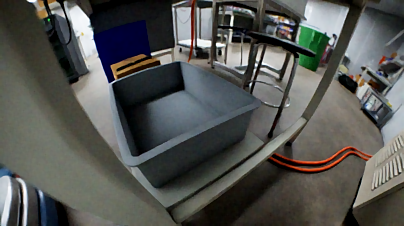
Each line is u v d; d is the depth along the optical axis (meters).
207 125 0.214
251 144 0.348
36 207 0.238
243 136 0.346
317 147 0.621
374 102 0.896
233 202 0.461
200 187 0.279
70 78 1.317
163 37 0.686
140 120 0.400
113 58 0.495
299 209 0.430
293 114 0.792
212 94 0.384
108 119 0.744
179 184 0.282
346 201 0.418
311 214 0.411
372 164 0.346
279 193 0.475
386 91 0.917
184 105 0.443
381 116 0.978
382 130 0.842
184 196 0.266
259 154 0.351
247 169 0.324
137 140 0.349
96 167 0.054
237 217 0.429
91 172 0.053
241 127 0.301
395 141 0.210
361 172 0.507
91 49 3.711
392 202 0.136
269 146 0.369
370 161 0.386
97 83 1.195
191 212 0.269
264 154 0.352
